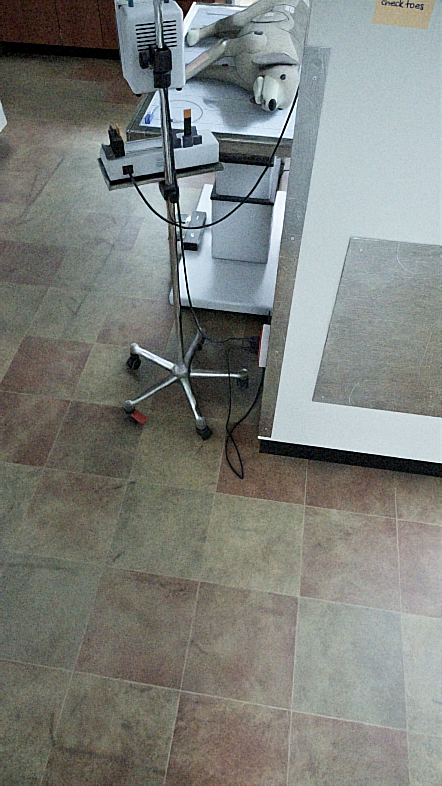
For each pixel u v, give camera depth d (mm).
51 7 3818
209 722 1457
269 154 1670
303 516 1825
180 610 1635
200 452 1977
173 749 1419
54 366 2224
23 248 2696
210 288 2398
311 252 1264
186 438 2014
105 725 1450
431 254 1215
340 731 1446
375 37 913
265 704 1484
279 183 3076
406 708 1481
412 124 1011
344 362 1526
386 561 1733
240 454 1973
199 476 1916
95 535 1778
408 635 1596
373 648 1573
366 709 1478
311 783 1377
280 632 1598
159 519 1815
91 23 3857
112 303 2458
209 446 1993
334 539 1776
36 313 2414
